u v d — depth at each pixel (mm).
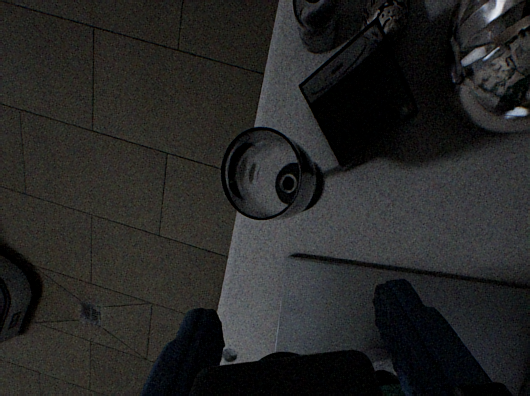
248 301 475
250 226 432
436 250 404
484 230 386
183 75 1133
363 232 410
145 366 1673
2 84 1249
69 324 1651
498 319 410
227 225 1313
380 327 116
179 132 1208
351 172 386
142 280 1479
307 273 429
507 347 422
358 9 328
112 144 1266
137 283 1490
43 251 1509
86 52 1157
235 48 1077
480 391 66
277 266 447
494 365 435
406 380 91
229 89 1126
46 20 1139
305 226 420
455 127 352
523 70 247
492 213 378
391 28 306
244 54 1079
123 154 1274
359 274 418
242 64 1091
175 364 94
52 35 1154
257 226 430
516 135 346
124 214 1370
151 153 1254
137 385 1733
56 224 1443
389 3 304
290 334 469
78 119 1251
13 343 1768
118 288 1517
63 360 1754
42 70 1205
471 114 296
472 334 423
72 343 1697
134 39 1117
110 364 1708
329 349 468
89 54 1158
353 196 396
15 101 1266
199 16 1060
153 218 1355
